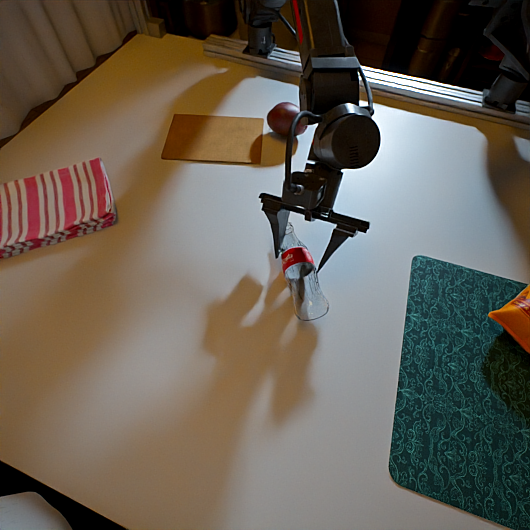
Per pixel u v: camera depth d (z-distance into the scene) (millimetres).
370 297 513
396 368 457
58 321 487
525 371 455
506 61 643
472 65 1642
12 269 532
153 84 805
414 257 551
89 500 376
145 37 924
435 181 645
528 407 431
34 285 517
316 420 421
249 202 611
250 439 409
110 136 703
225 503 376
